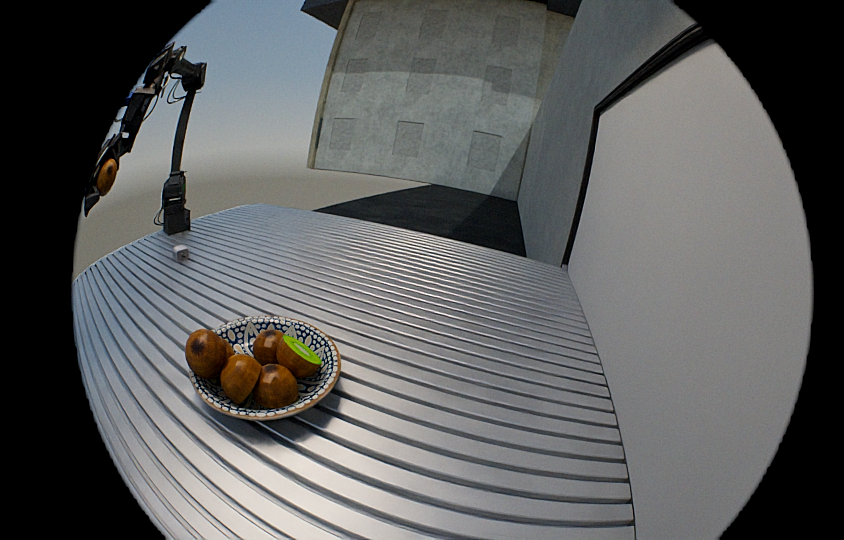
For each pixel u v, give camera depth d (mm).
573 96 2313
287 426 280
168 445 193
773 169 102
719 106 177
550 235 2614
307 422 294
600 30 1272
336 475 243
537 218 3865
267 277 581
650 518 183
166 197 642
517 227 6368
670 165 340
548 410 379
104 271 396
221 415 257
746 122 129
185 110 575
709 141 222
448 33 9805
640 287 415
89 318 240
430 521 217
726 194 199
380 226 1100
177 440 198
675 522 141
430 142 11827
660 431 249
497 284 780
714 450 146
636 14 637
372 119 11867
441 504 243
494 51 9826
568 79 2673
